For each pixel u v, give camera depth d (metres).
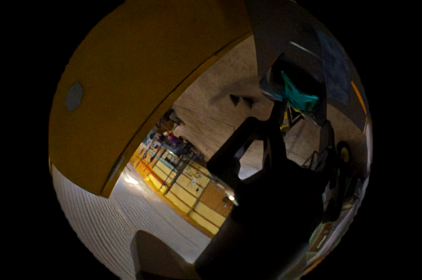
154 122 0.380
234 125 2.947
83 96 0.161
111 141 0.276
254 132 0.110
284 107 0.113
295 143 2.076
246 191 0.082
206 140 5.116
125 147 0.327
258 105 1.958
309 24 0.141
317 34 0.154
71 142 0.160
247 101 1.938
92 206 2.504
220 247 0.056
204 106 3.009
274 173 0.079
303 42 0.245
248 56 1.306
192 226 7.205
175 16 0.238
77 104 0.147
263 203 0.075
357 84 0.120
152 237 0.068
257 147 3.143
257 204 0.076
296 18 0.163
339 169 0.069
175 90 0.395
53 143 0.081
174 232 5.579
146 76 0.291
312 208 0.057
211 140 4.767
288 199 0.073
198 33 0.342
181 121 4.871
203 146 6.164
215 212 7.625
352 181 0.887
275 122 0.102
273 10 0.195
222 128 3.437
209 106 2.883
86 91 0.164
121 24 0.134
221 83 2.030
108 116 0.246
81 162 0.199
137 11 0.134
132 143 0.338
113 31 0.131
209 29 0.365
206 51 0.416
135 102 0.299
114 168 0.300
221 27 0.401
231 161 0.093
